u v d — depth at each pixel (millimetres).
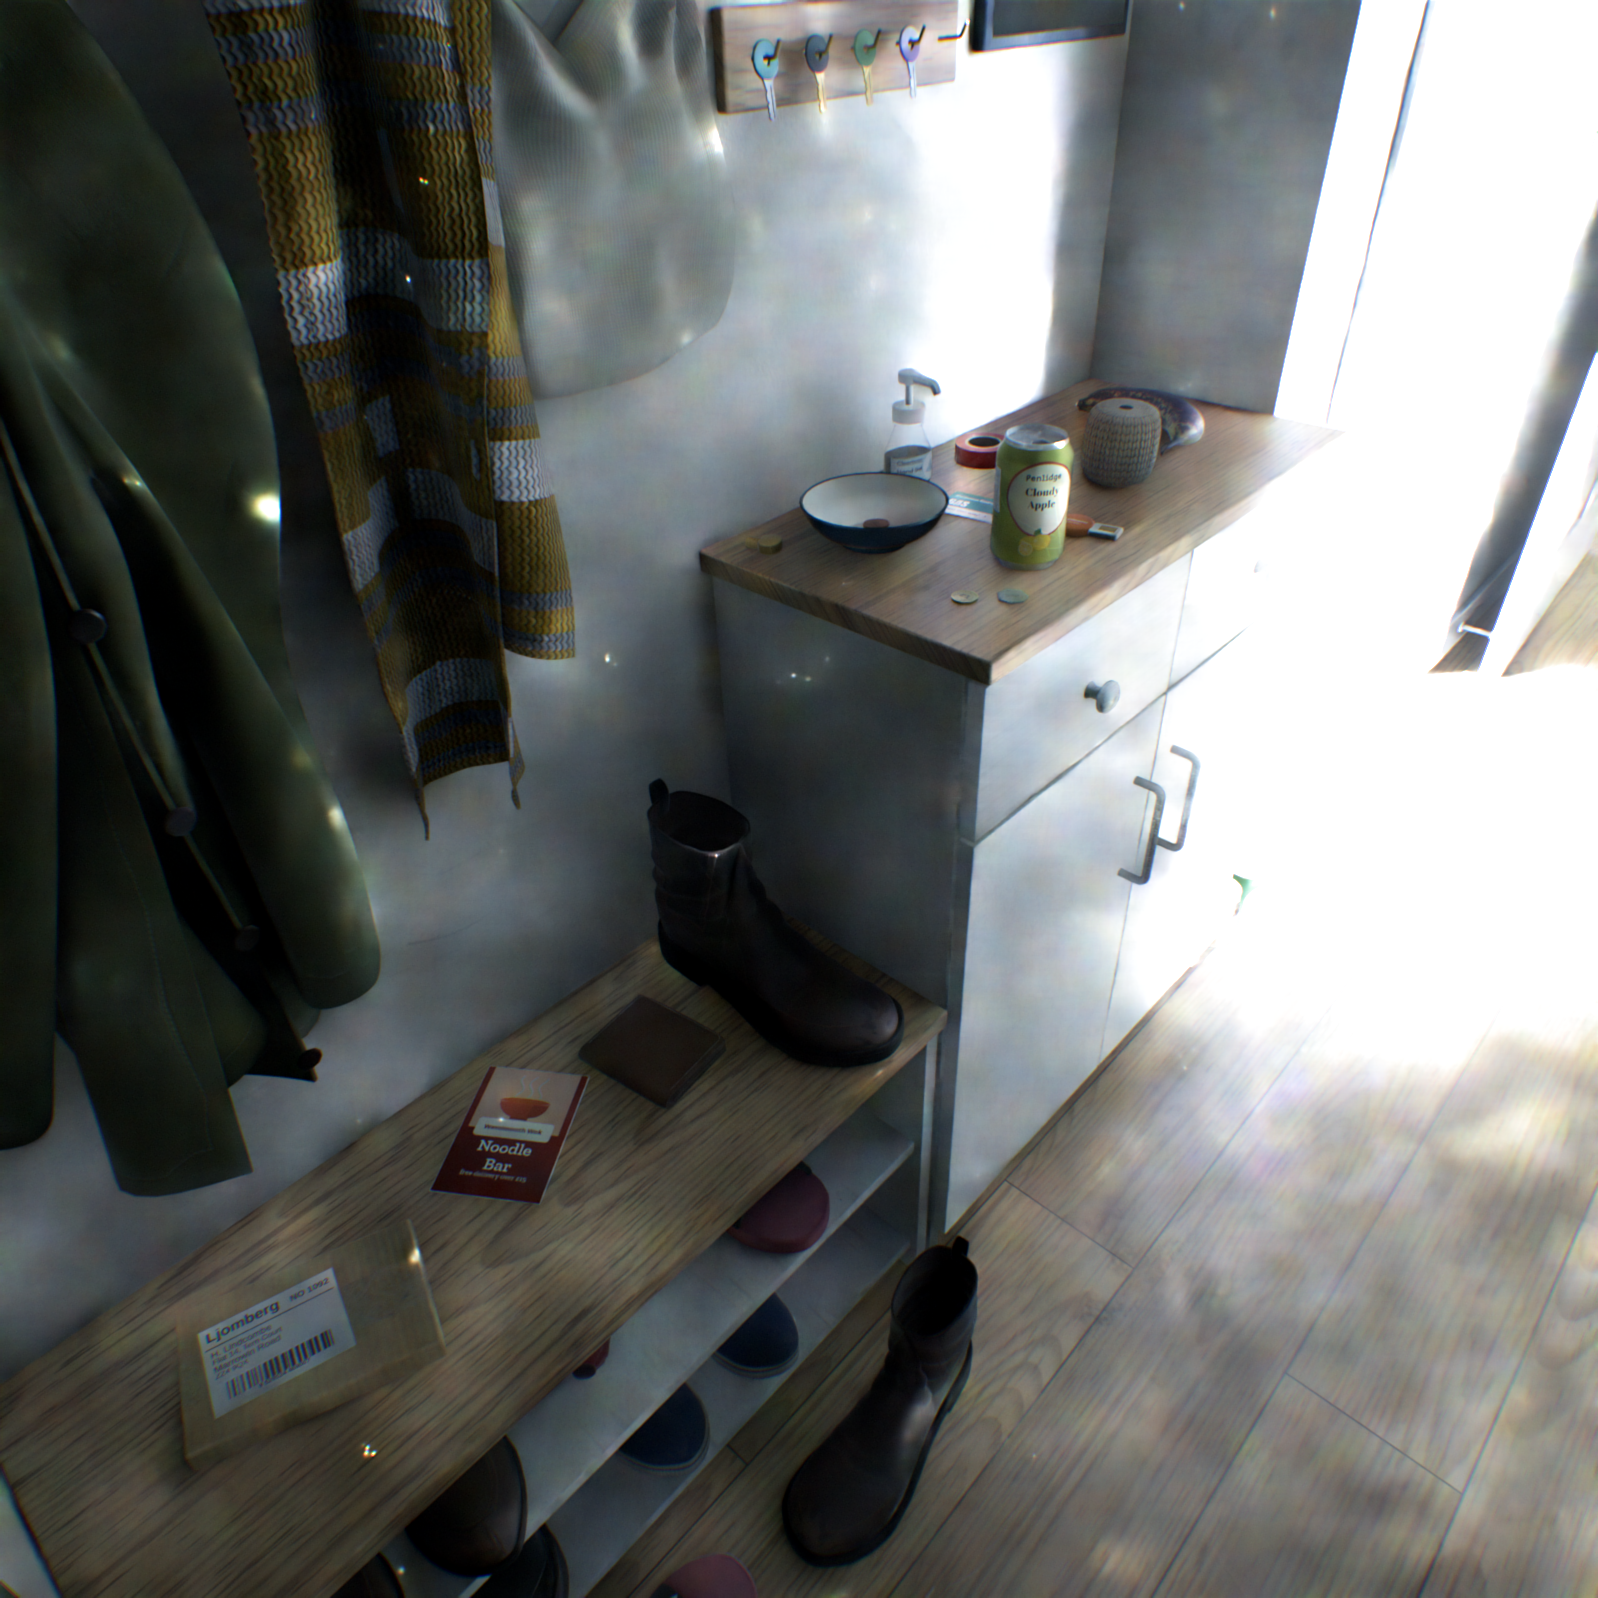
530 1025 1140
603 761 1106
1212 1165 1511
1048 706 1013
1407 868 1980
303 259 650
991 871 1061
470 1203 977
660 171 812
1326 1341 1317
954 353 1262
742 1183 985
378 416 787
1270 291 1290
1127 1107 1591
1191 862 1514
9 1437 831
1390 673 2498
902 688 981
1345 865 1992
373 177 700
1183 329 1377
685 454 1031
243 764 664
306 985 749
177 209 583
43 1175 844
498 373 728
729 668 1140
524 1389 848
